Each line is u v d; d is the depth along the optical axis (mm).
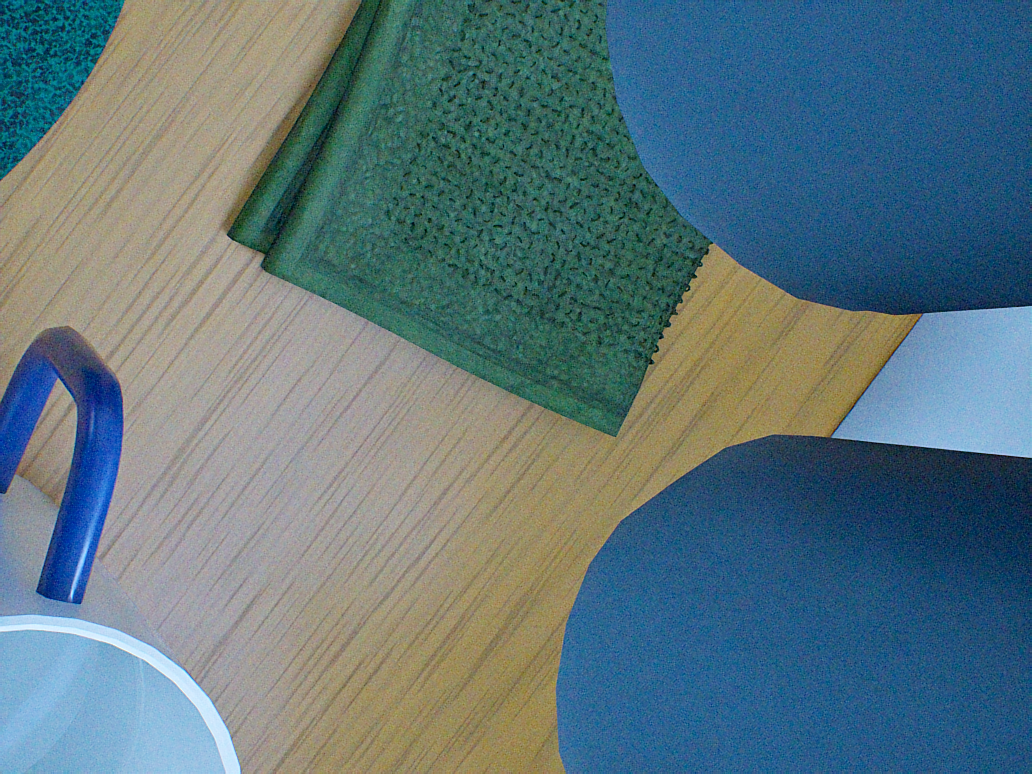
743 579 58
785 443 63
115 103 532
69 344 475
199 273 551
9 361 539
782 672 56
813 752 55
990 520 56
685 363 615
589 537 618
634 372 589
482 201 565
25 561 465
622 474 616
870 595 55
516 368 580
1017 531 55
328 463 580
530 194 571
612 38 55
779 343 625
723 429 626
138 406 555
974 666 53
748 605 57
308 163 548
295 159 547
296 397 571
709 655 57
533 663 622
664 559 60
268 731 595
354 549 590
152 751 508
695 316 612
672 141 53
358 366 575
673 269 591
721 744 57
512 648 618
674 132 52
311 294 565
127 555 565
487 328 574
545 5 558
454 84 554
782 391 630
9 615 430
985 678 53
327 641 594
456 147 559
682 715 57
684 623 58
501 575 610
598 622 61
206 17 534
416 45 545
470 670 614
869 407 634
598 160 576
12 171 526
